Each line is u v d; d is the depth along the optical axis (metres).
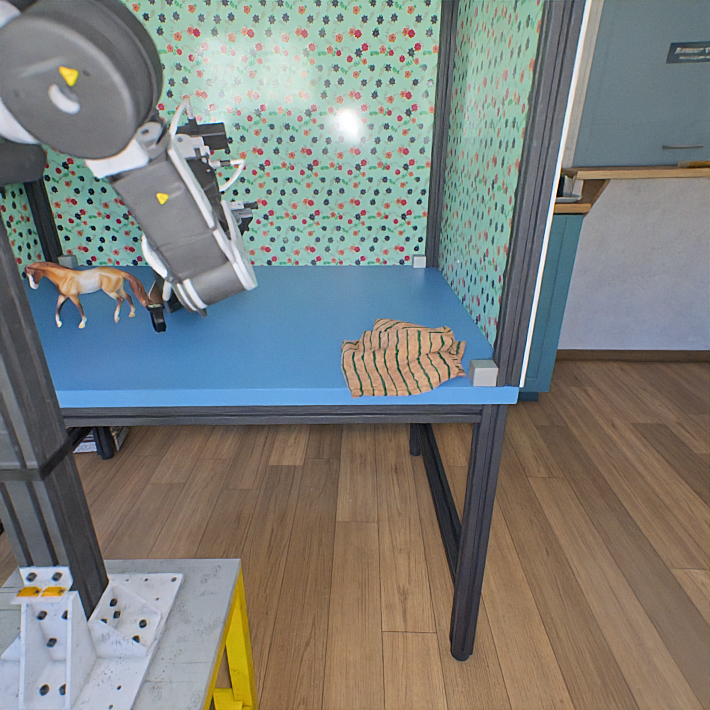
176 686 0.646
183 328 1.096
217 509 1.611
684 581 1.364
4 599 0.768
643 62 2.061
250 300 1.277
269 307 1.226
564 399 2.262
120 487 1.715
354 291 1.347
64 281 1.047
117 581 0.781
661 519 1.574
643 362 2.618
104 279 1.076
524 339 0.804
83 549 0.630
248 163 1.478
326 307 1.225
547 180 0.701
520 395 2.235
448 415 0.876
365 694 1.090
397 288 1.372
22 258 1.452
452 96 1.360
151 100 0.433
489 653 1.173
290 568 1.394
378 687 1.103
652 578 1.370
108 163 0.426
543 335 2.034
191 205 0.473
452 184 1.358
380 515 1.582
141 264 1.603
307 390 0.840
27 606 0.611
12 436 0.531
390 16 1.330
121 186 0.444
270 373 0.892
